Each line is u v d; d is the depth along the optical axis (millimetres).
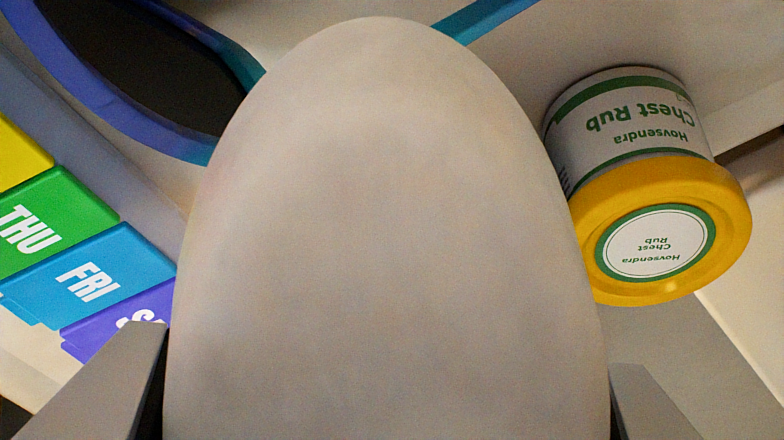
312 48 162
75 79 274
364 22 163
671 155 353
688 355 954
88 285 376
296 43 354
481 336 157
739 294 497
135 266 372
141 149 376
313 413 160
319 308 154
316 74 157
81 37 293
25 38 264
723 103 391
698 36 370
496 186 151
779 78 386
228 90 330
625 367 192
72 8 300
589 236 354
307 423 161
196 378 158
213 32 342
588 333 159
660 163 345
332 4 346
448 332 157
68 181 345
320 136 149
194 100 317
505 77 373
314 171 149
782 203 461
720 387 929
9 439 1279
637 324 988
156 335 187
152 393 176
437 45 161
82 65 272
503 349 158
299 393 159
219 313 154
